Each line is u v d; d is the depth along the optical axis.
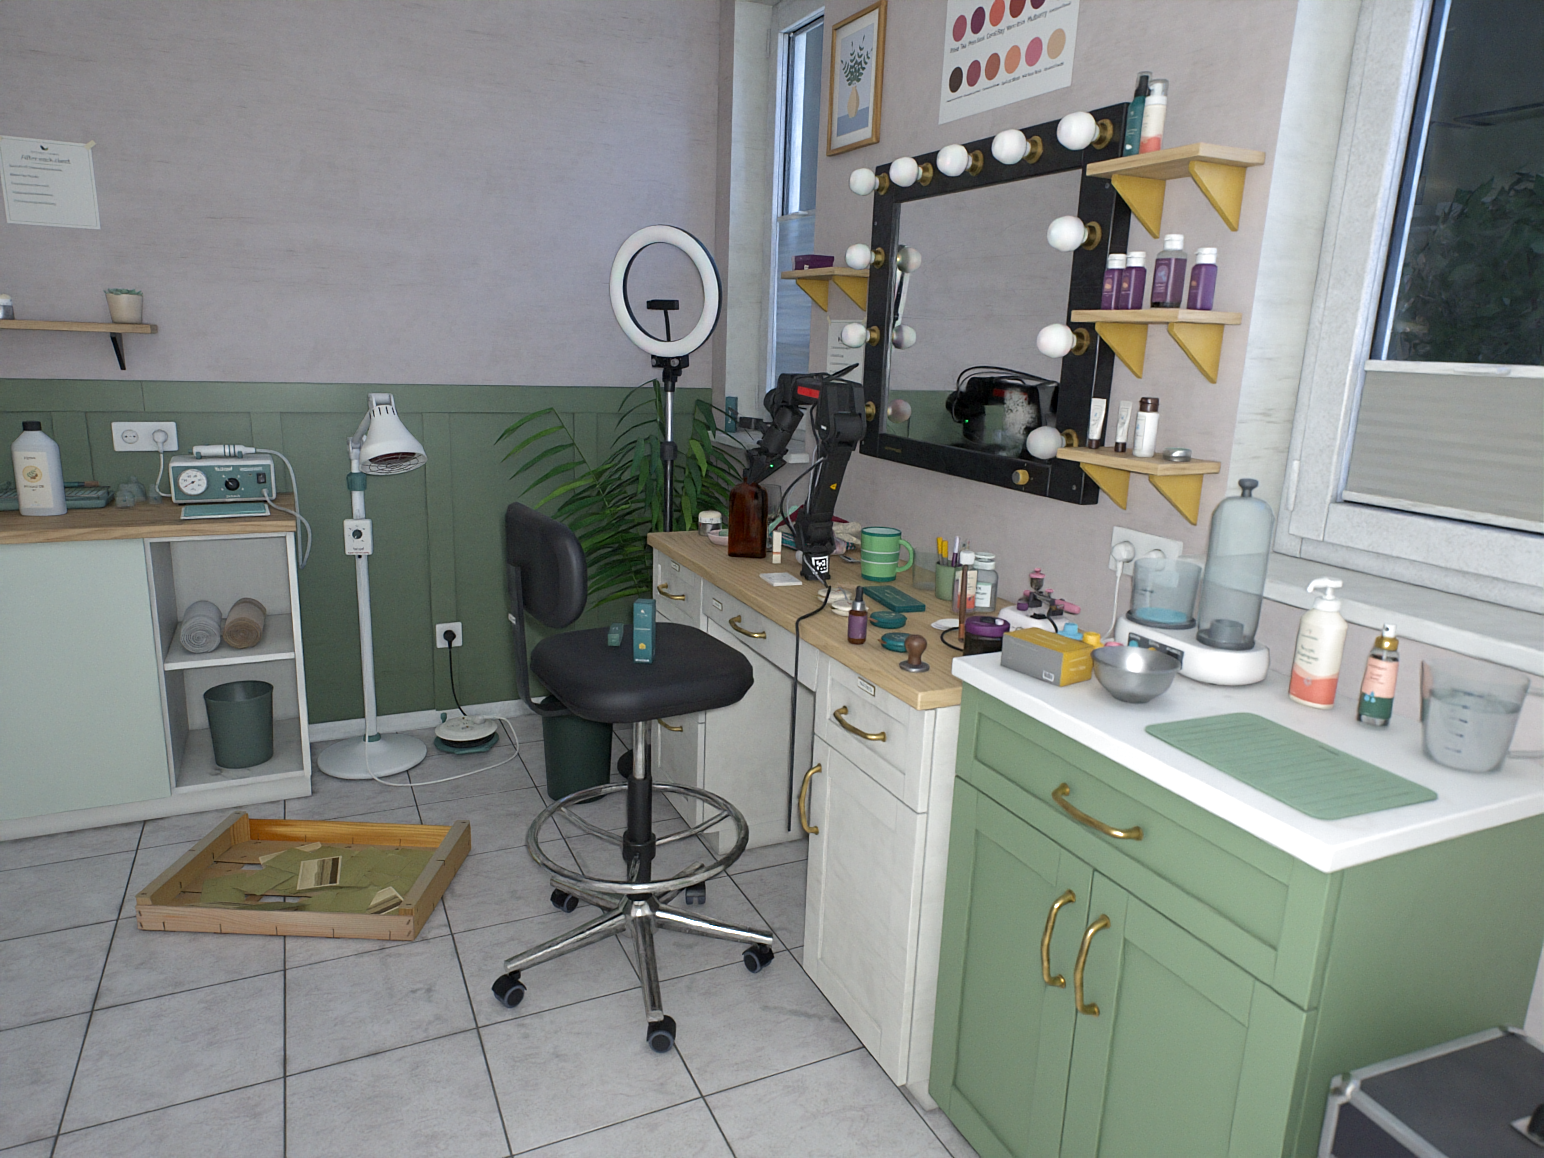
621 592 3.305
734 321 3.343
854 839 1.788
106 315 2.716
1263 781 1.102
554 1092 1.755
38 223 2.611
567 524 3.385
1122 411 1.688
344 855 2.475
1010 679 1.415
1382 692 1.265
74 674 2.449
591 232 3.204
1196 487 1.625
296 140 2.810
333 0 2.774
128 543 2.434
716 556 2.410
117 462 2.802
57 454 2.499
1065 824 1.329
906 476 2.416
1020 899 1.436
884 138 2.406
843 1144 1.664
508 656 3.402
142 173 2.680
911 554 2.197
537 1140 1.651
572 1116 1.703
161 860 2.456
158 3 2.615
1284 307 1.553
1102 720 1.272
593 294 3.250
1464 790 1.106
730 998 2.017
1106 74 1.760
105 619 2.450
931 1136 1.688
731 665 1.895
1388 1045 1.100
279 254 2.854
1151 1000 1.220
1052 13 1.868
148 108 2.655
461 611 3.300
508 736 3.270
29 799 2.469
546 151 3.093
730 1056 1.856
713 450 3.206
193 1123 1.664
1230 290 1.559
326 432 3.008
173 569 2.876
